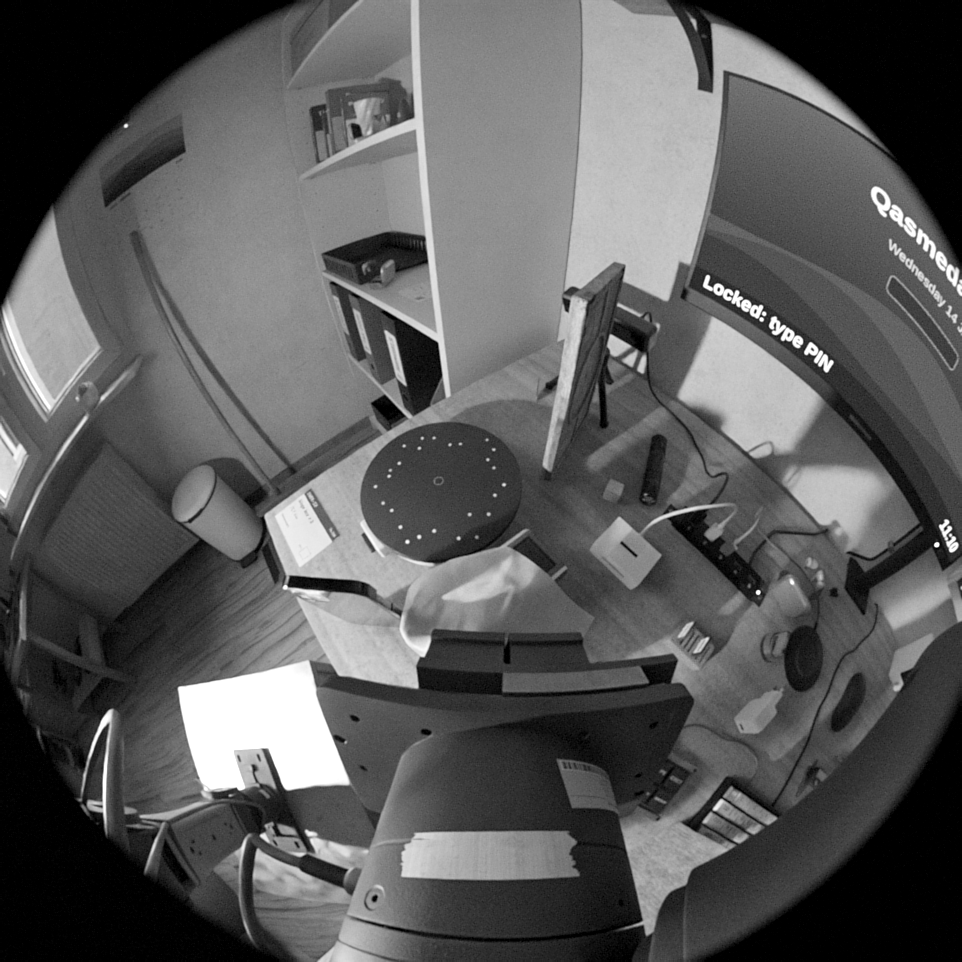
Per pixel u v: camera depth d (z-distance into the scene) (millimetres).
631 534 347
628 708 60
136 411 610
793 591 261
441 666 80
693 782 195
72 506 406
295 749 289
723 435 491
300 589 193
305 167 509
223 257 575
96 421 470
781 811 119
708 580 334
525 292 530
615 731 61
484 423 481
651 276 426
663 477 423
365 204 738
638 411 500
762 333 239
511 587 285
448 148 248
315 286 889
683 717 60
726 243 208
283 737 297
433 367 809
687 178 254
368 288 663
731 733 220
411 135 261
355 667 289
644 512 392
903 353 89
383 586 343
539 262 495
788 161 80
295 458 1318
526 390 525
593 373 390
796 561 333
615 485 392
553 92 215
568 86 209
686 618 310
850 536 310
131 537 699
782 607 289
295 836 192
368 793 70
